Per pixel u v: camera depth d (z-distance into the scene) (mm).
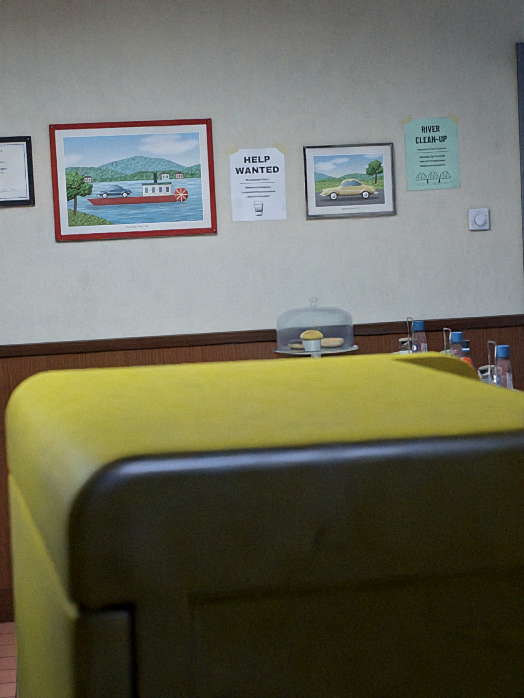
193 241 5671
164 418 1525
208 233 5677
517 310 5888
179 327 5689
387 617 1376
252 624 1345
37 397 1857
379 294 5798
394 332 5809
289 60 5671
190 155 5630
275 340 5750
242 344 5732
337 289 5771
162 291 5668
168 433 1414
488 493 1374
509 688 1411
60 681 1408
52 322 5615
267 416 1517
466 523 1371
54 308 5612
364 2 5697
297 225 5727
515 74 5810
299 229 5729
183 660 1316
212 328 5709
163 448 1321
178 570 1309
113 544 1293
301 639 1358
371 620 1372
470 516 1371
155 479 1298
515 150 5834
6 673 5013
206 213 5657
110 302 5642
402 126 5758
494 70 5795
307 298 5756
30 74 5529
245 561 1323
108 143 5580
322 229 5743
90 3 5541
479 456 1369
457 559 1371
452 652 1394
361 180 5737
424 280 5820
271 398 1673
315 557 1338
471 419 1450
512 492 1379
